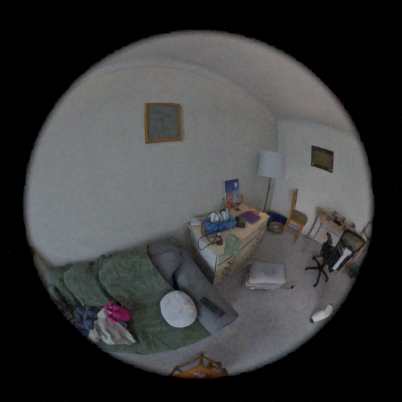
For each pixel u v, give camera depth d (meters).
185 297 0.439
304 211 1.337
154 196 0.692
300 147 1.054
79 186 0.338
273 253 1.235
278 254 1.186
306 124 0.678
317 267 0.542
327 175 0.701
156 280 0.504
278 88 0.318
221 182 0.987
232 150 0.914
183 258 0.776
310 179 1.086
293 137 1.091
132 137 0.455
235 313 0.341
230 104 0.675
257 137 1.060
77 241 0.377
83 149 0.275
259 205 1.735
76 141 0.208
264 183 1.564
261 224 0.808
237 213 0.998
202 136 0.702
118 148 0.434
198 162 0.778
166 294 0.492
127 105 0.319
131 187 0.578
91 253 0.480
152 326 0.272
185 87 0.426
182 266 0.699
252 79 0.355
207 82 0.457
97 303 0.211
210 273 0.806
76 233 0.369
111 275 0.376
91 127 0.244
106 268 0.385
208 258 0.736
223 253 0.580
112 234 0.583
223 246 0.631
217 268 0.651
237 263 0.925
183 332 0.267
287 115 0.815
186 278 0.601
